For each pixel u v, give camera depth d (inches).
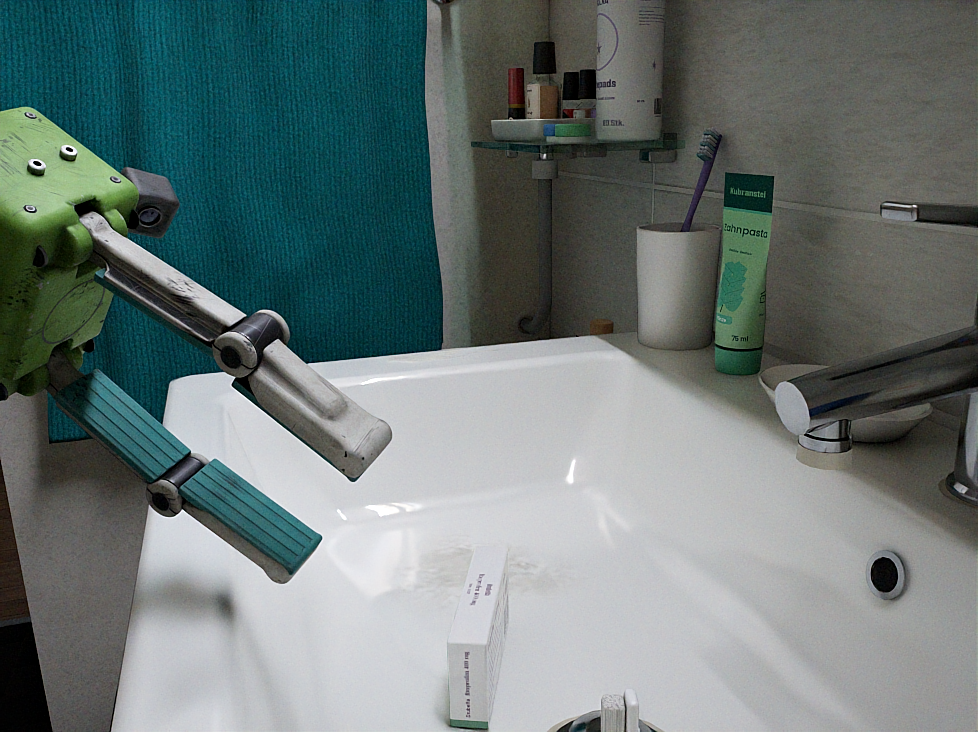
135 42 36.03
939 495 17.69
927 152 21.50
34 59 35.34
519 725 17.38
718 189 30.66
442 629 20.61
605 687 18.46
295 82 38.48
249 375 12.26
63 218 12.12
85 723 46.28
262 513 14.14
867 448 20.23
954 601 15.87
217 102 37.70
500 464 27.60
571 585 22.39
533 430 28.06
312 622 20.26
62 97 36.07
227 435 22.59
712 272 28.53
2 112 12.98
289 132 39.12
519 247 46.56
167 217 16.74
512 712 17.75
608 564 23.35
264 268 40.45
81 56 35.75
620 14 30.79
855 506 18.47
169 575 15.27
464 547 24.42
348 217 40.52
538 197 42.84
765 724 17.11
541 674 18.93
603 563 23.41
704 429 24.03
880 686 16.80
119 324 38.67
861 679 17.22
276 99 38.70
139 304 12.35
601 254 40.79
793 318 27.32
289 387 12.30
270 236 40.26
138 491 43.93
